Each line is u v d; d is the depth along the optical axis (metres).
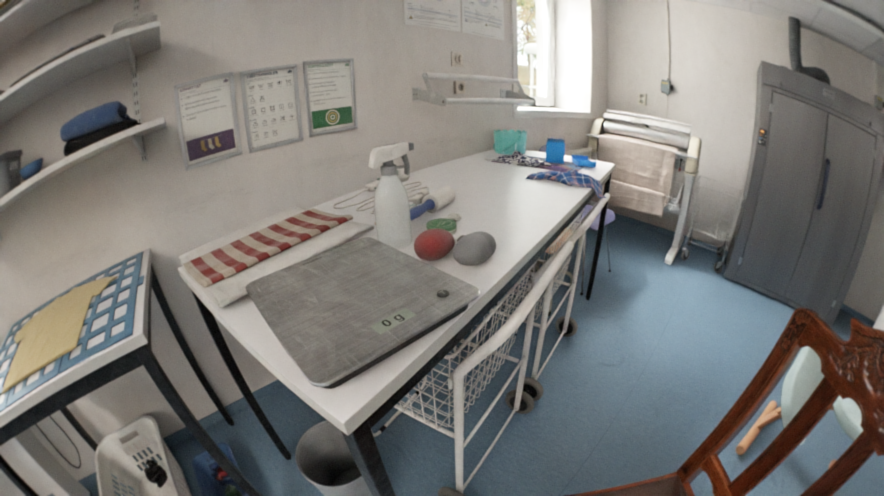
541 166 1.452
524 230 0.793
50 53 0.267
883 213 1.017
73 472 0.590
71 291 0.561
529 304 0.605
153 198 0.804
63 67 0.284
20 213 0.381
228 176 0.989
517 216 0.878
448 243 0.648
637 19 2.226
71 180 0.536
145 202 0.786
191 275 0.584
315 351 0.392
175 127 0.779
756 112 1.715
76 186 0.559
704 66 2.008
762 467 0.362
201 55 0.734
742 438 0.998
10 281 0.377
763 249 1.846
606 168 1.500
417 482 1.058
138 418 0.863
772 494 0.702
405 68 1.328
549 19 2.390
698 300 1.963
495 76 1.728
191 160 0.865
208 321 0.752
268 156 1.073
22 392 0.218
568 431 1.224
